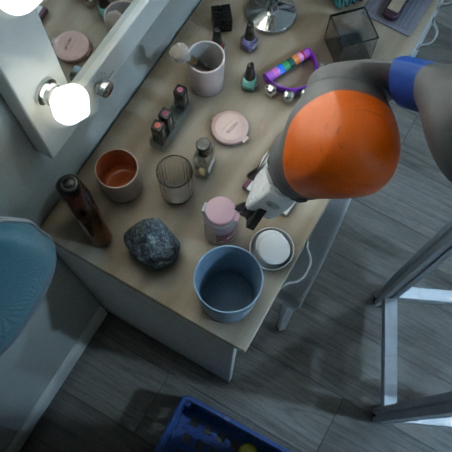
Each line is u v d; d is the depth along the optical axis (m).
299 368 1.841
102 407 1.800
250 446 1.722
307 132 0.691
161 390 1.817
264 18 1.321
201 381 1.826
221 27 1.310
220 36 1.249
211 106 1.266
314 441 1.774
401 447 1.770
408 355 1.856
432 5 1.353
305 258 1.473
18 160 0.996
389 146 0.675
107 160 1.171
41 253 1.018
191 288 1.140
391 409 1.588
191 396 1.812
